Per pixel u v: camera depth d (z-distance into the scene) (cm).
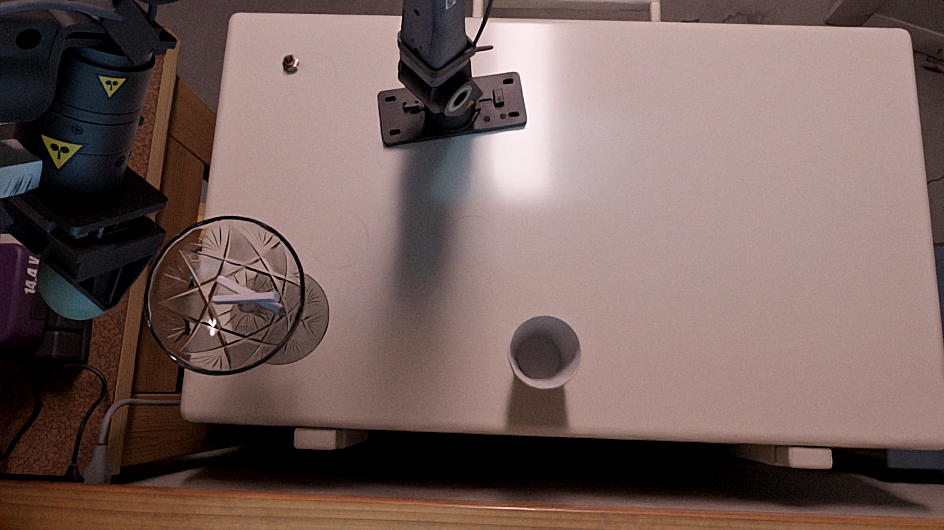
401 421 79.5
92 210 40.2
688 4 183.9
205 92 181.1
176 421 93.6
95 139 38.6
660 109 86.9
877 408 78.7
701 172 85.1
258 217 84.9
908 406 78.7
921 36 173.4
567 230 83.8
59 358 71.3
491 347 81.0
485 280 82.7
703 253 82.9
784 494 97.8
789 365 79.9
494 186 85.2
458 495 85.2
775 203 84.0
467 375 80.4
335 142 86.8
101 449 70.5
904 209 83.6
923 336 80.3
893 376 79.4
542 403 79.5
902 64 87.6
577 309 81.8
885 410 78.6
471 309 82.0
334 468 110.5
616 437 79.3
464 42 68.1
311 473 102.4
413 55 68.5
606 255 83.1
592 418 79.1
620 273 82.6
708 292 81.9
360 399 80.0
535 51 88.9
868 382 79.3
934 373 79.4
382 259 83.5
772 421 78.6
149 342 85.6
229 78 89.0
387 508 47.0
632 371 80.1
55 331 71.2
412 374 80.5
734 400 79.2
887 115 86.2
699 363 80.1
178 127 91.4
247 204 85.3
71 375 76.2
